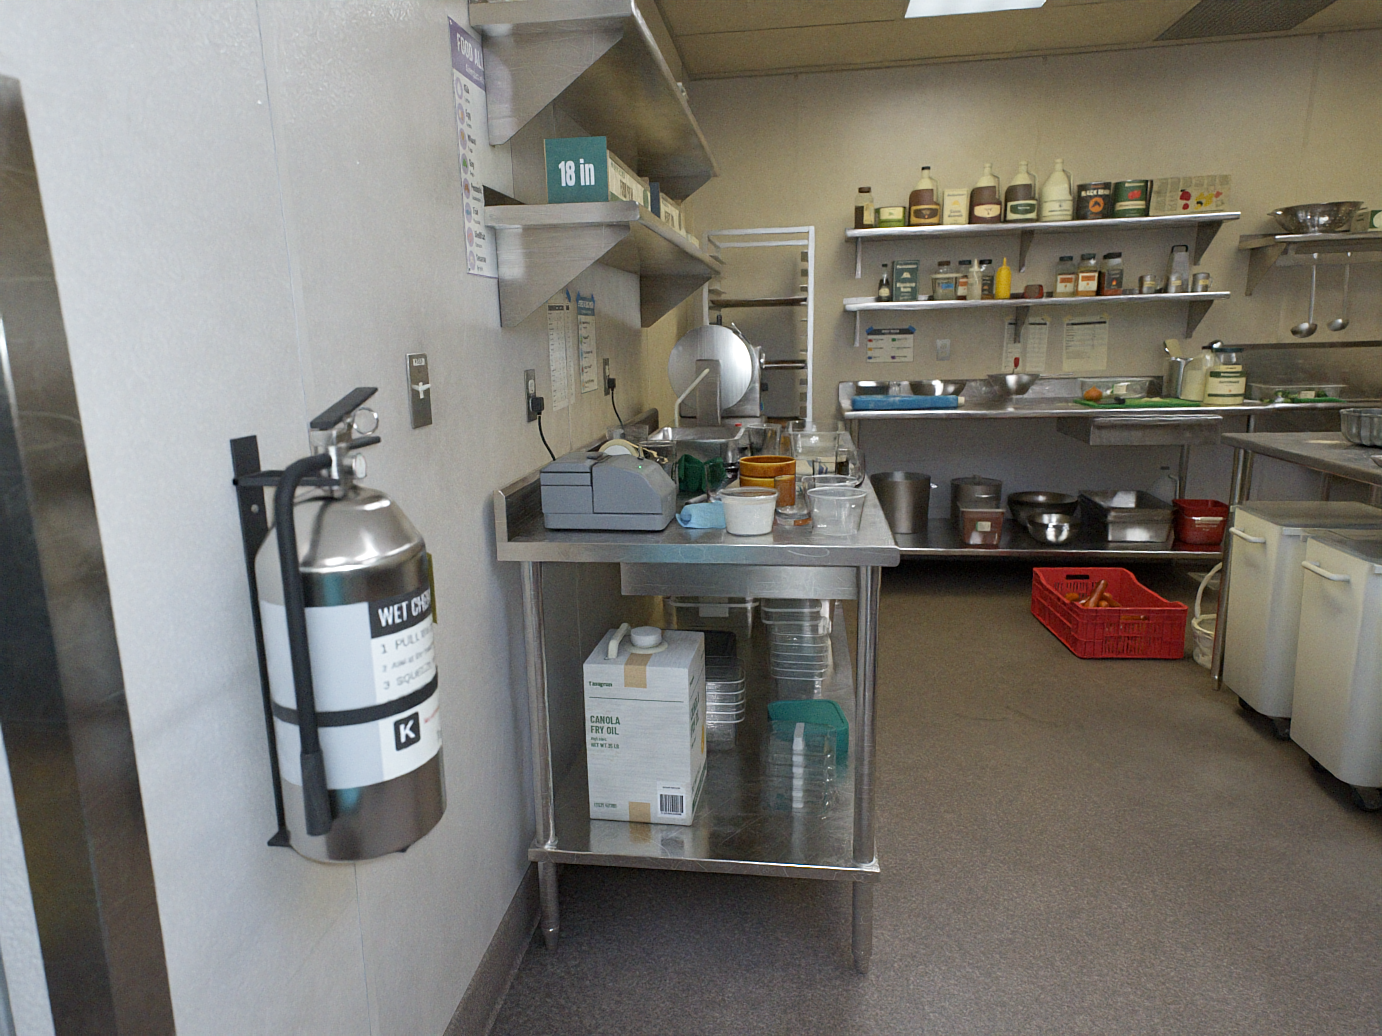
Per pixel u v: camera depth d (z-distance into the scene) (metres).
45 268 0.718
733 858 1.805
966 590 4.434
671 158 2.855
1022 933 1.947
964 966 1.850
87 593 0.760
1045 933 1.946
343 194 1.175
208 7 0.916
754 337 4.908
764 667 2.812
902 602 4.262
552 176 1.708
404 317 1.352
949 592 4.407
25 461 0.701
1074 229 4.408
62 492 0.734
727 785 2.091
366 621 0.917
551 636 2.154
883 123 4.596
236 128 0.958
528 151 1.953
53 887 0.780
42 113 0.721
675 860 1.813
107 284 0.783
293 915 1.075
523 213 1.666
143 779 0.830
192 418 0.889
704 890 2.109
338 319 1.162
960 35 4.080
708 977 1.830
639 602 3.318
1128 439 4.036
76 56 0.754
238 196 0.960
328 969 1.156
